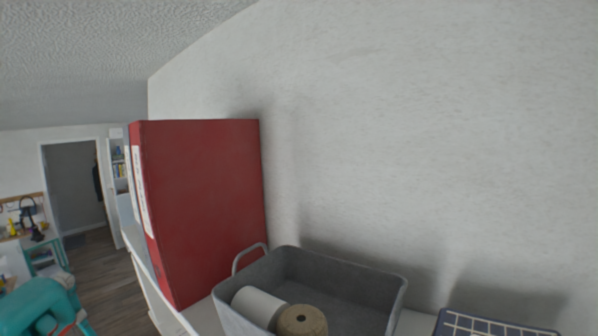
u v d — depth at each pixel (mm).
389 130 335
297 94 432
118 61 682
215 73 596
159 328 651
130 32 495
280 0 426
